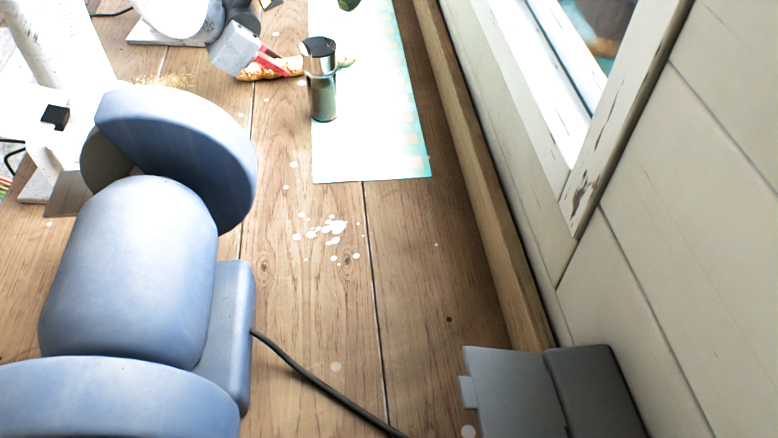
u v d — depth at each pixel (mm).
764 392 240
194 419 320
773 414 235
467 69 729
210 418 332
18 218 649
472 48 691
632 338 349
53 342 360
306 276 600
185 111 463
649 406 335
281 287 590
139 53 889
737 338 254
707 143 265
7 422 276
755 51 230
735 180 248
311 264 611
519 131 536
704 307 277
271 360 533
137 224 408
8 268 600
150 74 850
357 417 497
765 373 238
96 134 470
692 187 279
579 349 374
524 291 508
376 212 665
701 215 274
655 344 323
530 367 360
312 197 680
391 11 991
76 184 538
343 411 500
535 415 335
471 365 341
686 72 276
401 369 529
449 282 598
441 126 777
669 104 293
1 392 288
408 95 824
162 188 441
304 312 569
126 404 295
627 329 355
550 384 357
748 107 236
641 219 329
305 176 704
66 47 559
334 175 704
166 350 376
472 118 678
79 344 353
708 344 276
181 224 430
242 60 745
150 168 489
